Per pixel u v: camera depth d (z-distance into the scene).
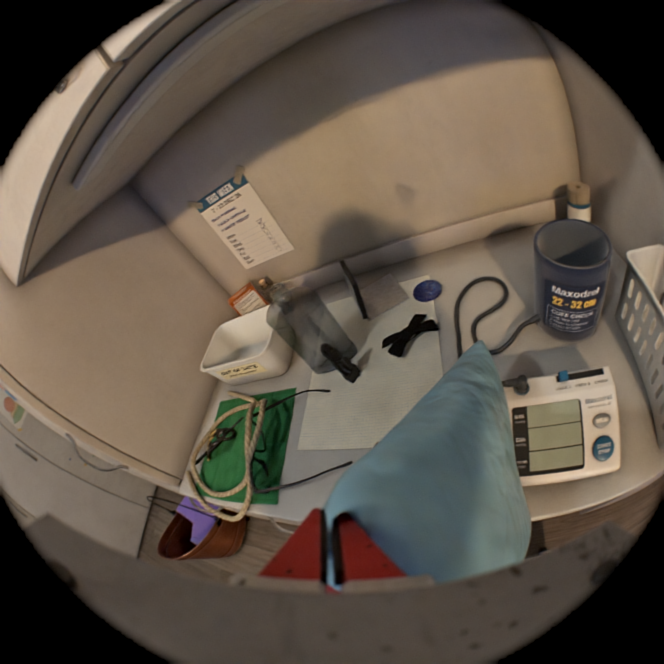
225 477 0.473
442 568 0.070
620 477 0.188
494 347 0.388
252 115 0.422
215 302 0.740
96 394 0.411
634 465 0.182
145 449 0.471
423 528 0.075
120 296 0.495
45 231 0.259
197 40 0.125
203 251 0.682
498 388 0.191
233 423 0.555
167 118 0.315
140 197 0.560
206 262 0.710
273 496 0.405
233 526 1.206
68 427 0.347
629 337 0.258
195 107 0.366
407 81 0.350
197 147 0.472
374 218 0.564
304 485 0.396
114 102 0.147
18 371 0.279
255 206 0.571
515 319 0.396
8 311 0.272
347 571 0.051
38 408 0.303
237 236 0.636
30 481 0.941
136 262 0.540
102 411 0.414
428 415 0.129
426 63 0.319
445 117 0.385
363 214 0.561
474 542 0.086
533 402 0.262
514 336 0.364
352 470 0.086
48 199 0.192
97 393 0.414
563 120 0.319
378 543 0.072
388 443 0.104
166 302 0.599
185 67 0.156
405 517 0.074
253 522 1.316
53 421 0.324
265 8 0.118
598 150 0.281
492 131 0.383
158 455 0.493
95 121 0.149
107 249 0.476
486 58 0.284
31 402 0.293
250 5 0.106
